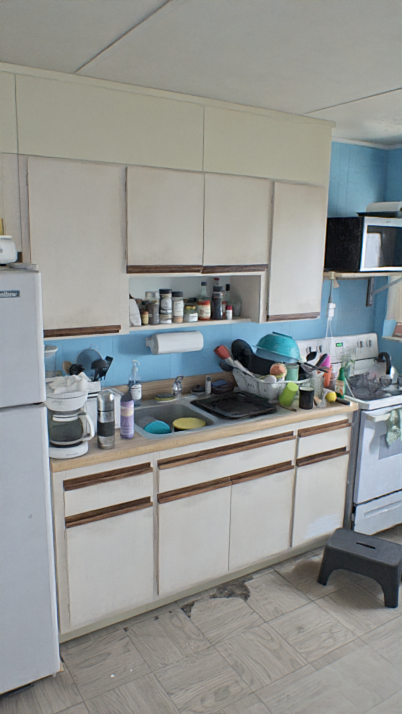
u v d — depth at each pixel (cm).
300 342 344.5
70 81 216.3
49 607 202.2
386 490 324.1
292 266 295.8
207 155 256.9
